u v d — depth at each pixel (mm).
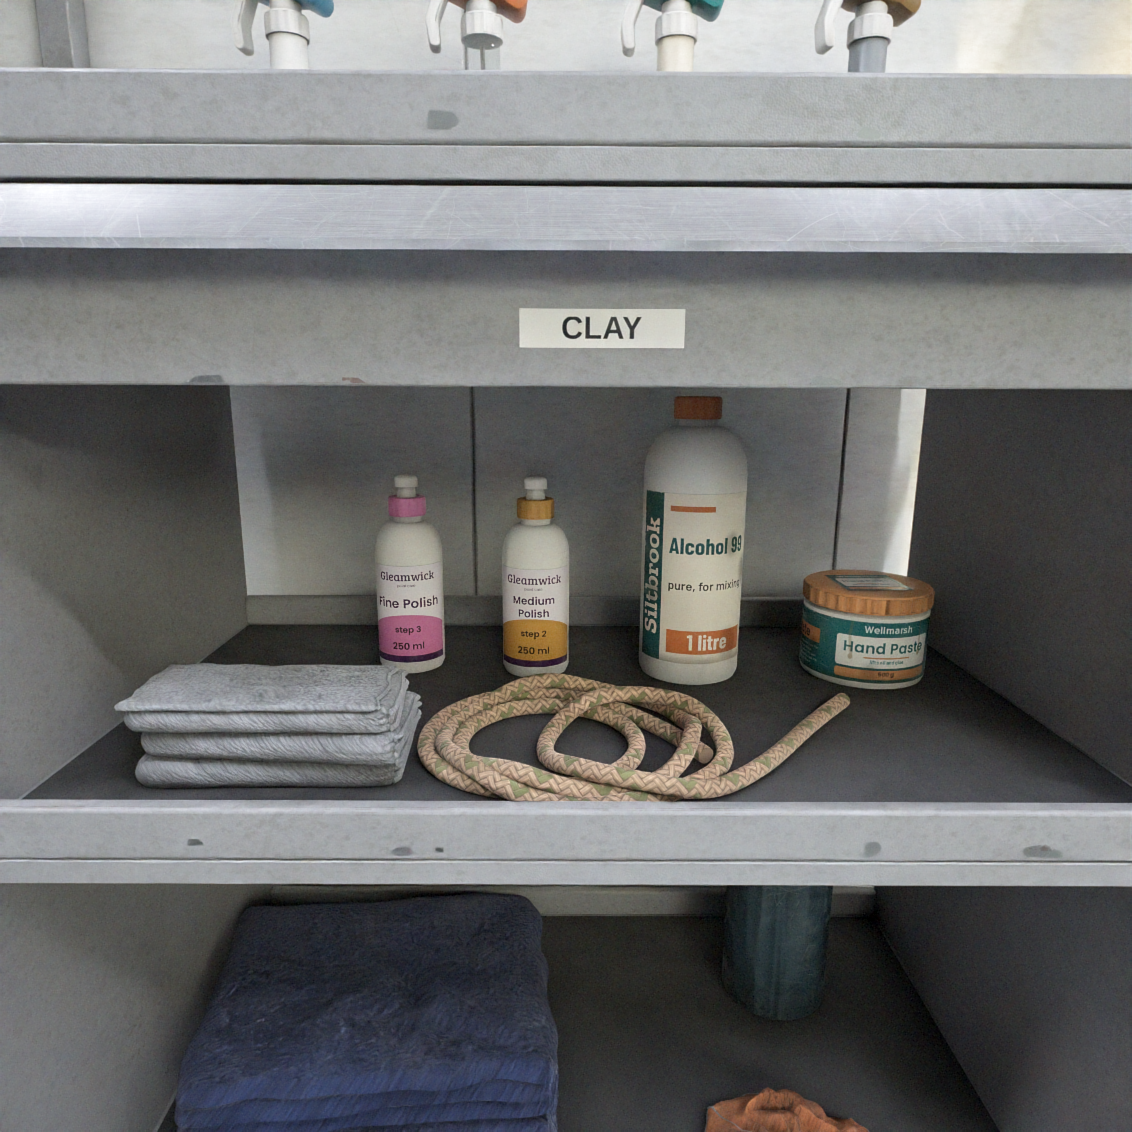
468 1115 599
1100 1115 536
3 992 472
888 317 360
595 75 338
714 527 636
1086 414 553
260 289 357
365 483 856
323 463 852
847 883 424
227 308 358
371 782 493
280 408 839
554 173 346
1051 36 763
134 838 417
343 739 477
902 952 843
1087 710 551
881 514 865
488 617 836
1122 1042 515
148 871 421
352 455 850
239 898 822
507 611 678
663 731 560
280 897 909
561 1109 668
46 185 343
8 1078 476
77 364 364
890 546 873
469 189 343
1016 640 636
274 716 474
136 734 570
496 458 851
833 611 665
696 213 332
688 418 643
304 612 834
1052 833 418
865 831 417
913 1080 697
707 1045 733
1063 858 421
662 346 362
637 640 788
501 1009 652
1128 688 511
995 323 361
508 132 343
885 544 873
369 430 844
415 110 341
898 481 857
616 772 468
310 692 492
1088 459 551
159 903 657
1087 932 550
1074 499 565
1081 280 356
